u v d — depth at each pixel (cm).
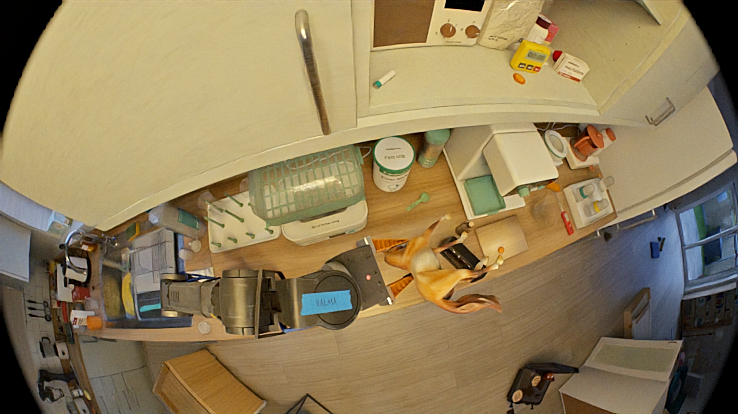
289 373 143.2
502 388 140.4
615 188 85.0
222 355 143.2
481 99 30.8
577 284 162.3
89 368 54.5
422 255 35.8
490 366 146.1
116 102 10.8
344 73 20.4
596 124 86.6
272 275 24.7
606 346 130.0
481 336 152.7
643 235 177.1
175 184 27.6
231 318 20.2
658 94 21.2
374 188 82.7
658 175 52.0
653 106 27.3
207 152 24.6
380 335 153.0
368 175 83.9
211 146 23.9
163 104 14.9
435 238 78.5
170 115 16.6
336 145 32.6
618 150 76.3
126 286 82.2
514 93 31.1
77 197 16.0
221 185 82.2
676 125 31.3
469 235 79.0
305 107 23.6
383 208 80.8
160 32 8.3
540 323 154.1
